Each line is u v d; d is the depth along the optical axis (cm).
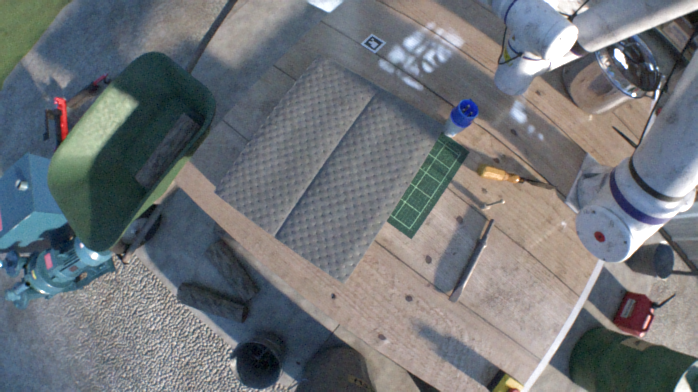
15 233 102.7
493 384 61.7
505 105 76.4
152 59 104.7
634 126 77.2
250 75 169.8
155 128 121.1
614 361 111.6
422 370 64.2
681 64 188.0
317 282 67.6
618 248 45.6
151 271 148.4
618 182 42.7
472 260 67.2
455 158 73.0
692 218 125.2
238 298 147.7
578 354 138.5
